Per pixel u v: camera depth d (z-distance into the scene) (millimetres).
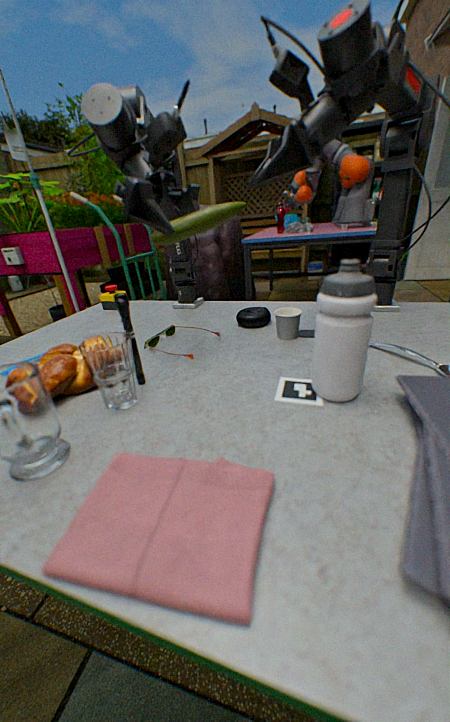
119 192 414
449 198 517
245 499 282
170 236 453
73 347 537
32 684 674
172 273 884
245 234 4587
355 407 410
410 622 197
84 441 395
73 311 2261
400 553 236
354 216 2217
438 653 182
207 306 947
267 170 409
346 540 248
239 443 365
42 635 755
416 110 540
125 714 620
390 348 564
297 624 201
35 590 852
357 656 184
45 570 240
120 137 423
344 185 2742
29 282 6014
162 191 465
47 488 327
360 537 250
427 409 332
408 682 172
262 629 200
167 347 666
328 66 372
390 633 193
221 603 205
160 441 381
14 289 5533
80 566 235
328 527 260
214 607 205
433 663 178
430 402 343
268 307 878
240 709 613
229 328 743
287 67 376
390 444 342
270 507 282
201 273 2522
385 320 699
